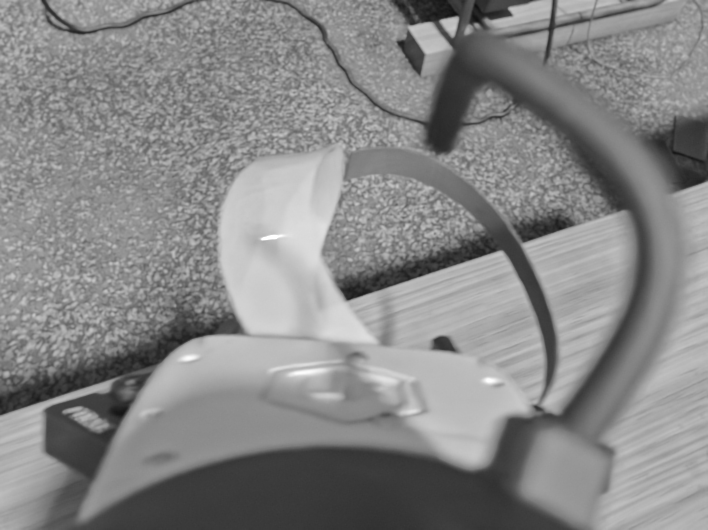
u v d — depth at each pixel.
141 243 1.594
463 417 0.140
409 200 1.756
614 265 0.591
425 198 1.766
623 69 2.162
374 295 0.547
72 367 1.402
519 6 2.136
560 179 1.856
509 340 0.536
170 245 1.599
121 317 1.479
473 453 0.122
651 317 0.070
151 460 0.113
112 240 1.590
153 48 1.986
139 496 0.068
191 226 1.637
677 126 2.021
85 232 1.595
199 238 1.619
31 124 1.769
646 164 0.070
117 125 1.798
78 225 1.604
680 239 0.069
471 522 0.058
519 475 0.070
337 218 1.698
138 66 1.936
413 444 0.122
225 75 1.952
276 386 0.146
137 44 1.988
